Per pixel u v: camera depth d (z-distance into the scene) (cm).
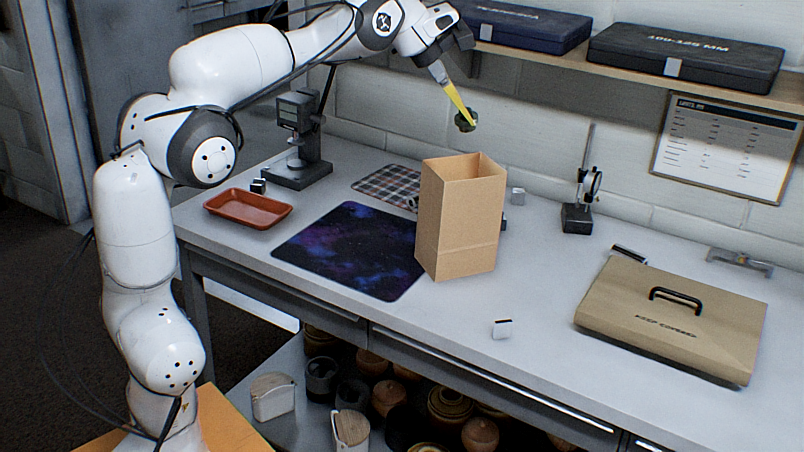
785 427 118.1
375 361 218.6
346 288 148.2
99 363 253.1
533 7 166.9
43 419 228.7
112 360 254.8
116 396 239.1
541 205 185.6
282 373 210.4
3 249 316.5
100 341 263.8
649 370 129.3
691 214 170.6
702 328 130.7
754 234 164.5
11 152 339.4
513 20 154.2
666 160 167.4
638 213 177.7
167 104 97.2
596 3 162.0
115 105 335.3
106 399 237.7
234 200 180.2
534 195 190.6
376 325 146.6
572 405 125.1
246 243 162.4
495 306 144.8
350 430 191.5
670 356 127.1
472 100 190.2
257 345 265.5
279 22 544.0
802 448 114.1
